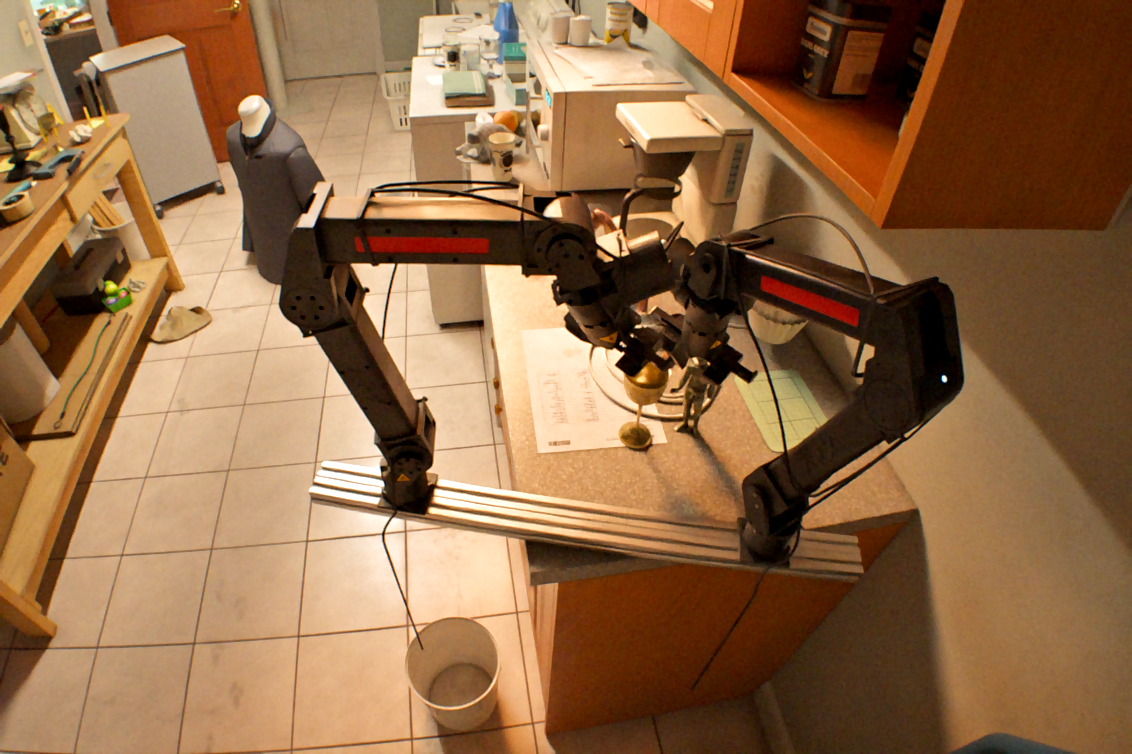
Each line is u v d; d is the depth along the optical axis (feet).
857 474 1.878
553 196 1.874
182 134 9.923
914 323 1.555
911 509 2.932
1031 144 1.466
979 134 1.424
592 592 2.889
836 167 1.767
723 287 2.176
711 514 2.893
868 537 3.058
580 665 3.625
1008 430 2.331
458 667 5.138
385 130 13.217
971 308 2.487
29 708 4.461
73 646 4.937
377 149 12.478
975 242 2.416
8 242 4.793
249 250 9.066
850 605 3.603
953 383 1.653
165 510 6.101
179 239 9.899
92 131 6.614
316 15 14.739
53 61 13.685
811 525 2.857
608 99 4.527
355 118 13.736
